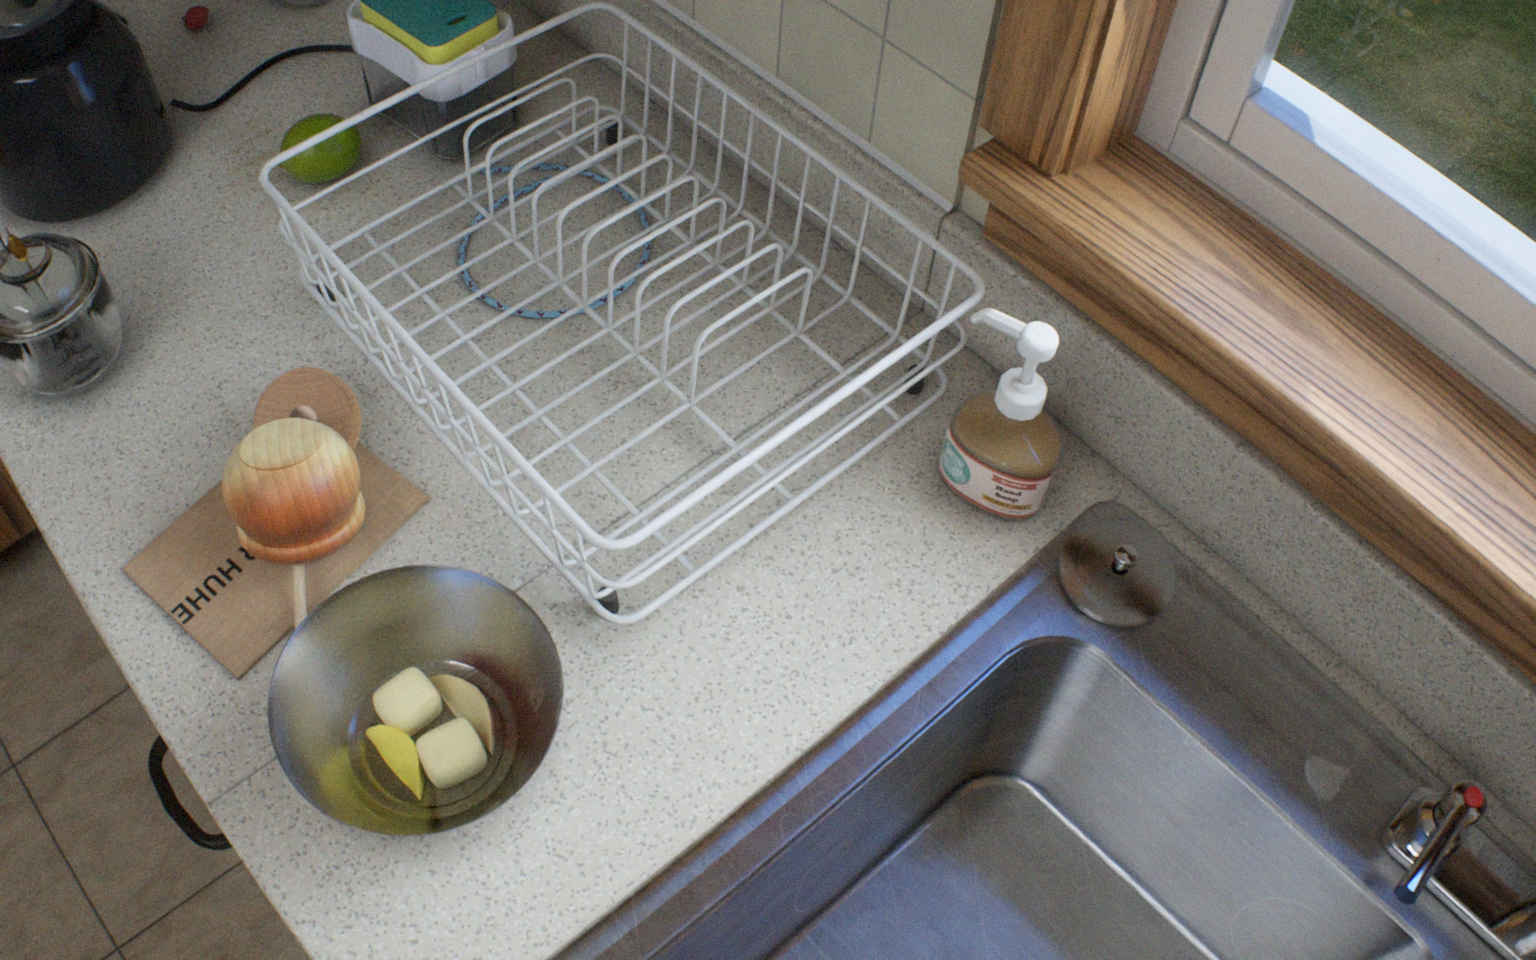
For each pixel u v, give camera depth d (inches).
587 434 35.72
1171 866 34.60
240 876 62.35
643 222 40.41
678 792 29.76
